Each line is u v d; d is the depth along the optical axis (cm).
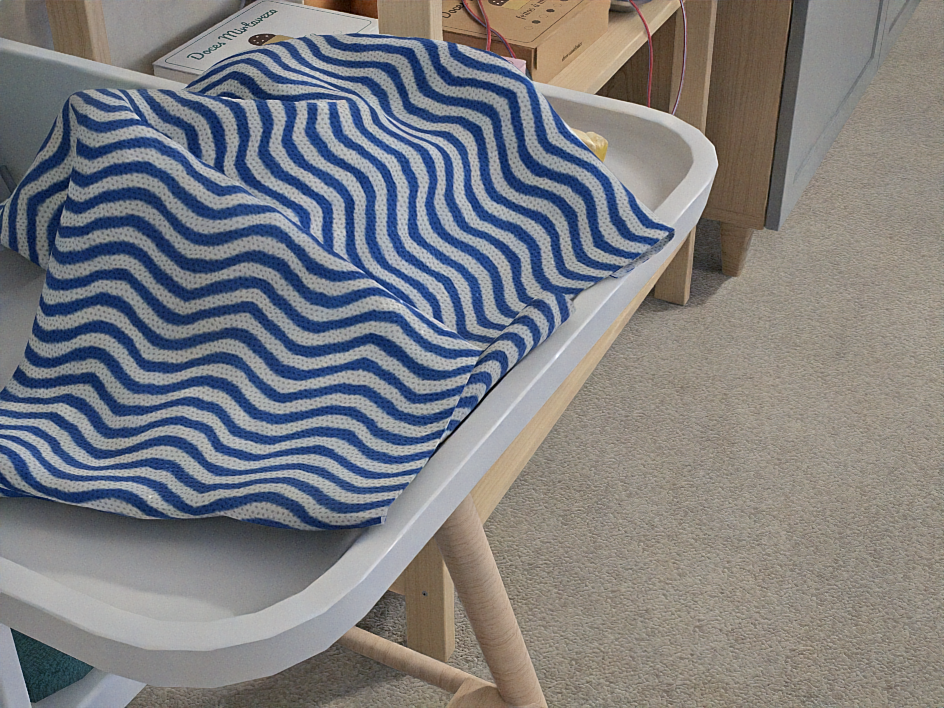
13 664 58.7
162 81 83.5
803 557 147.2
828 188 210.8
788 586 143.8
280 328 54.5
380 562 46.6
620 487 156.3
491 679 134.1
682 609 141.3
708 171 67.9
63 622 44.5
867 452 160.9
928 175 213.9
